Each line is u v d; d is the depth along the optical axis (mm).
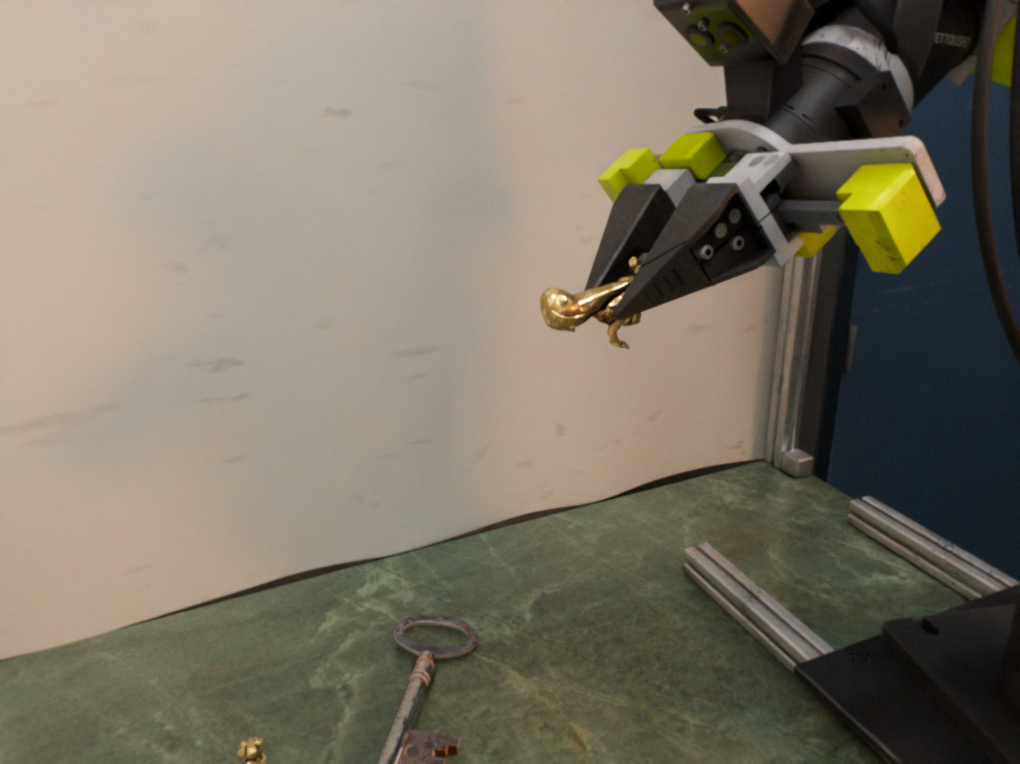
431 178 510
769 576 556
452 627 507
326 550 578
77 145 428
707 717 440
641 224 330
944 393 897
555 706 450
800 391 676
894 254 268
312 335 520
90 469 485
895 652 445
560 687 463
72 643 514
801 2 292
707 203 294
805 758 413
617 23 527
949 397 903
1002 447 974
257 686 472
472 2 487
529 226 557
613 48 531
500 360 582
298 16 454
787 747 420
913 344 850
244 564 553
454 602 538
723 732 430
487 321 566
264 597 551
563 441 628
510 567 574
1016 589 497
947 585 542
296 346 519
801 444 895
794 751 417
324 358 527
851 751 417
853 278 787
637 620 516
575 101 536
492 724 439
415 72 484
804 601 530
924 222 268
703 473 1090
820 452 872
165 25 428
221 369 501
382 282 520
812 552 582
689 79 568
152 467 502
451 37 487
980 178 267
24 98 412
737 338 669
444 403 570
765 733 429
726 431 700
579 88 534
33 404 460
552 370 603
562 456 633
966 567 528
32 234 432
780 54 295
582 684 465
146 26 424
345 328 524
